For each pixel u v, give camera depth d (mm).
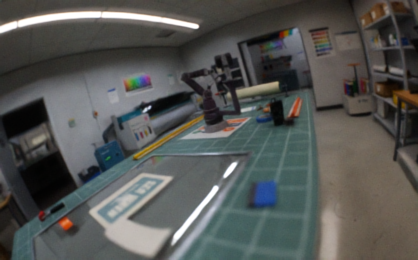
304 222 295
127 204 542
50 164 3794
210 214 414
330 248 826
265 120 1043
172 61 4624
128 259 304
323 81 3418
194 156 865
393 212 741
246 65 4312
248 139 854
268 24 3506
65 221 452
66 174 4343
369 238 707
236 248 290
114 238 363
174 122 3630
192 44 4640
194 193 545
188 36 4146
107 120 2906
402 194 809
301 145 621
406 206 684
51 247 311
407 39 883
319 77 3433
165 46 4380
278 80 7760
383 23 1204
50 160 3826
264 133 868
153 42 3693
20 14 553
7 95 1151
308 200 350
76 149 2305
